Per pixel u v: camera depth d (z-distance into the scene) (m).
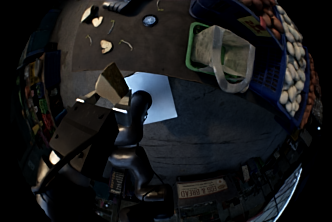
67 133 0.065
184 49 0.275
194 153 1.693
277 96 0.159
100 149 0.080
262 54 0.199
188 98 1.190
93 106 0.098
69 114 0.081
